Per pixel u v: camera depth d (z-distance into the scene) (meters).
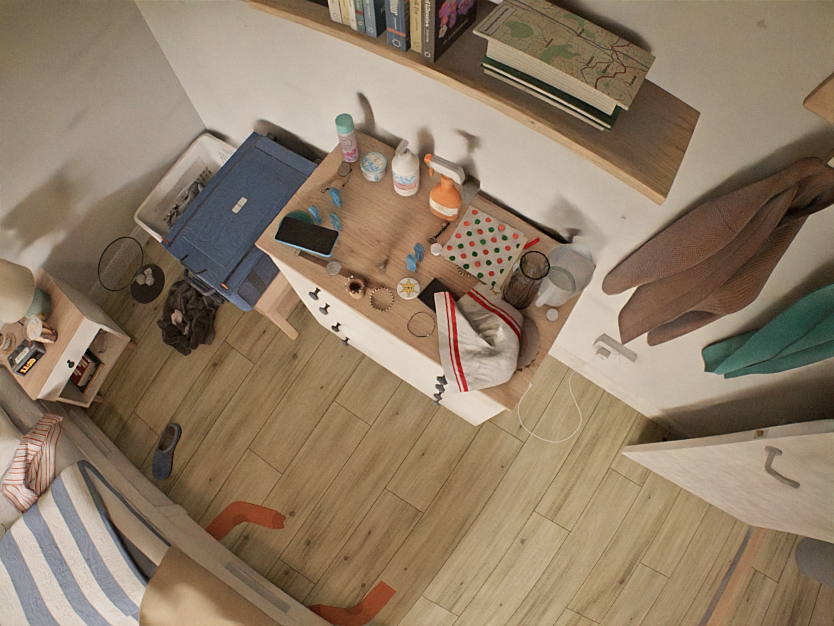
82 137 1.590
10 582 1.298
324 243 1.254
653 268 0.926
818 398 1.060
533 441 2.003
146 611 1.273
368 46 0.723
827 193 0.532
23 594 1.286
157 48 1.667
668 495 1.910
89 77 1.459
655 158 0.647
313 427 2.034
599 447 1.987
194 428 2.032
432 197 1.234
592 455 1.978
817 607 1.717
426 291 1.240
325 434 2.025
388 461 1.991
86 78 1.450
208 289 1.714
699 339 1.261
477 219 1.298
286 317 2.174
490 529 1.901
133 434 2.020
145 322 2.176
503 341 1.175
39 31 1.212
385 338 1.406
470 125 1.111
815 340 0.736
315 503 1.941
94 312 1.859
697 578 1.784
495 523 1.908
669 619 1.735
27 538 1.339
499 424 2.027
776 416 1.291
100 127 1.648
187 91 1.958
